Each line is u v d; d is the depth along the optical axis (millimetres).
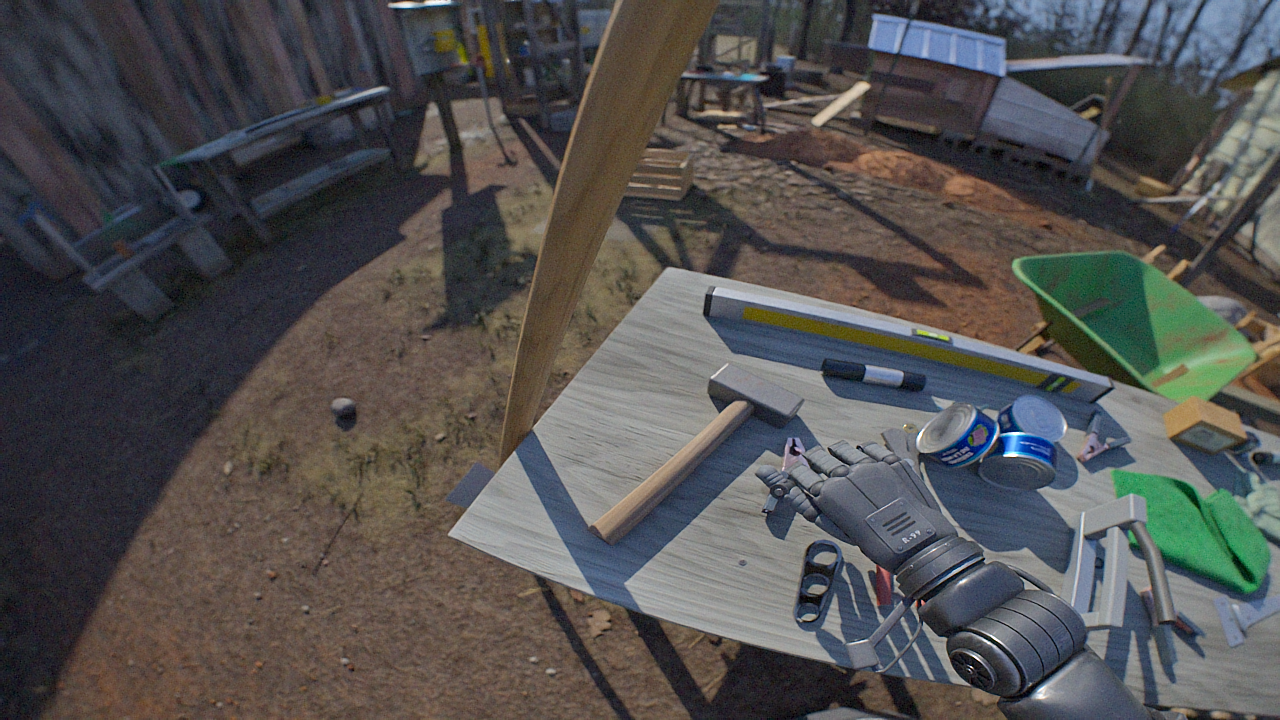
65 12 1368
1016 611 187
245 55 2978
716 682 810
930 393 531
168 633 765
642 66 117
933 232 2262
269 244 2374
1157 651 244
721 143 3296
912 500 280
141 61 2141
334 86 4169
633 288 1855
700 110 4188
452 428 1360
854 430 496
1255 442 375
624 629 918
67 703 515
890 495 284
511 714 749
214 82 2895
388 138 2821
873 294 1822
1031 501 408
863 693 754
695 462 447
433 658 841
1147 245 2385
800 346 597
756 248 2050
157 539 985
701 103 4109
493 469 1253
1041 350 1561
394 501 1167
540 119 4088
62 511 990
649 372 568
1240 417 1011
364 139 2942
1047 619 171
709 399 535
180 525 1038
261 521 1084
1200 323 925
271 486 1177
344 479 1213
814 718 672
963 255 2088
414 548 1064
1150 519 355
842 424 503
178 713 596
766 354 587
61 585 783
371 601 941
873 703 730
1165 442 440
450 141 3488
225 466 1213
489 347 1613
